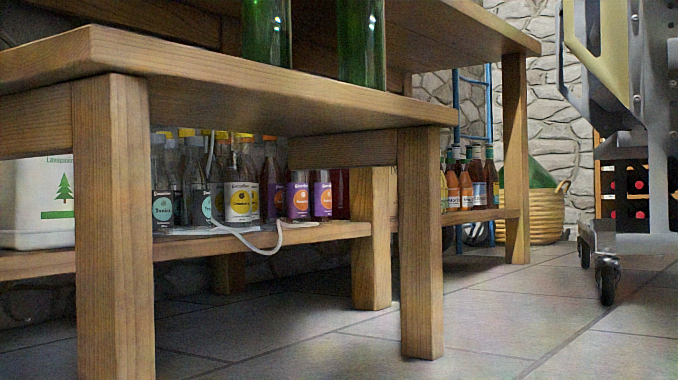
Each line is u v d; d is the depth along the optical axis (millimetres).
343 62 2106
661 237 1294
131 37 495
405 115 859
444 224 1672
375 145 1014
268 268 1921
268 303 1500
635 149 1458
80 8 1313
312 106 732
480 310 1356
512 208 2180
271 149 1942
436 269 970
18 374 933
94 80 514
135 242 518
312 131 1024
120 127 508
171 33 1509
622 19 1345
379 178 1385
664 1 1322
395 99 835
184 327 1244
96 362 518
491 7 3339
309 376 892
